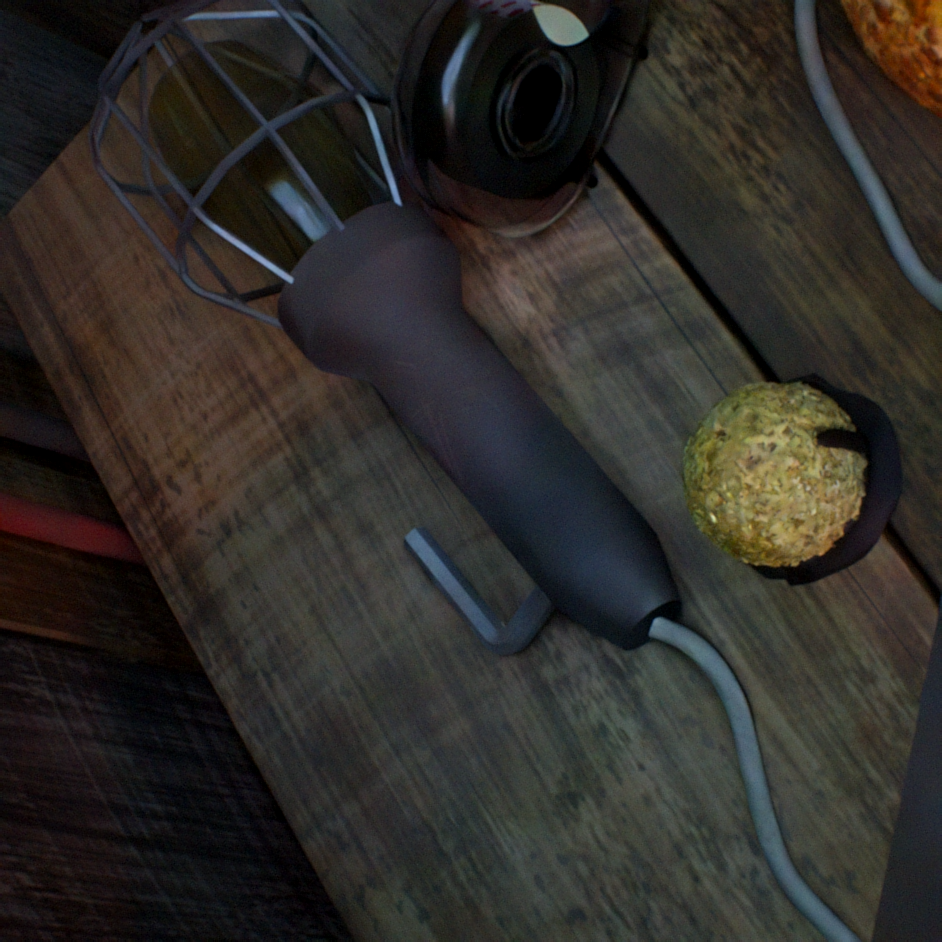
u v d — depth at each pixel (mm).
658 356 665
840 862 603
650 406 663
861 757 605
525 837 659
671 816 634
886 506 611
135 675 775
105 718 741
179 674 797
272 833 766
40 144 1048
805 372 636
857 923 597
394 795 687
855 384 626
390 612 701
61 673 741
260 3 781
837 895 602
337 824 697
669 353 663
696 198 667
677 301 665
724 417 604
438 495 699
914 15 576
